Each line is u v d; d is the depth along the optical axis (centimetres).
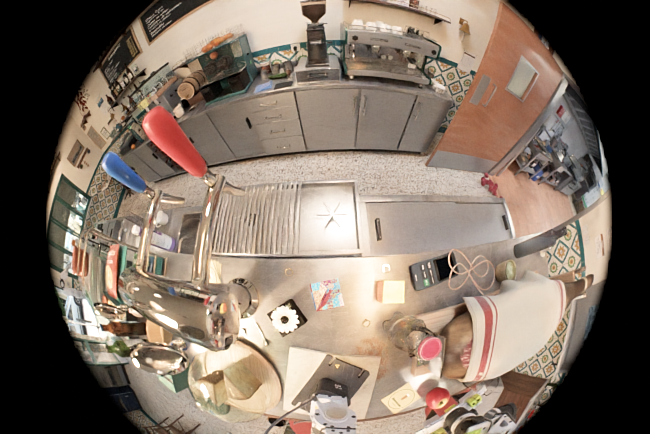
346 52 94.7
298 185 53.5
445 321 34.5
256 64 118.2
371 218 69.4
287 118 136.1
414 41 66.0
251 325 39.0
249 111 122.4
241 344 35.4
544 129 99.0
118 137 115.8
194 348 34.8
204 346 12.2
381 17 72.5
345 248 48.7
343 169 183.3
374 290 41.7
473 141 129.6
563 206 152.5
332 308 40.5
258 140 162.7
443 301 39.0
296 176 182.4
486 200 70.0
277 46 103.0
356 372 31.9
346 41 74.2
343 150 190.8
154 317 12.1
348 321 39.1
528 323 15.3
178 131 12.1
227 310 16.3
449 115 173.0
